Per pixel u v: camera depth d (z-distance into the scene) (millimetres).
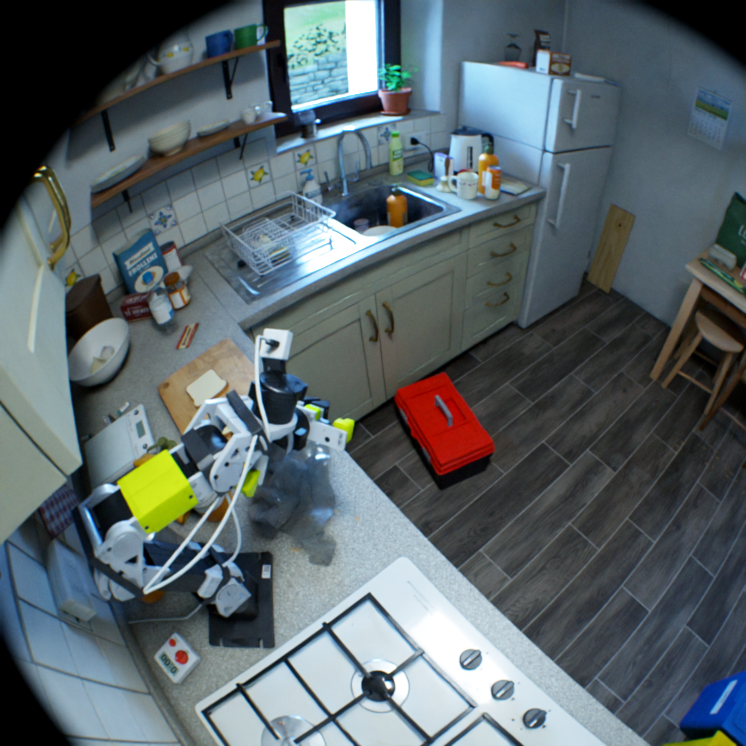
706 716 1063
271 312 1179
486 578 1624
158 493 400
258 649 642
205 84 920
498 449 1963
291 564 739
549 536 1725
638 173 2017
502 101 1487
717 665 1346
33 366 203
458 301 1839
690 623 1472
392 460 1923
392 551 761
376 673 609
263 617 669
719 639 1414
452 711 594
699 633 1442
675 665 1374
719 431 2043
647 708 1281
